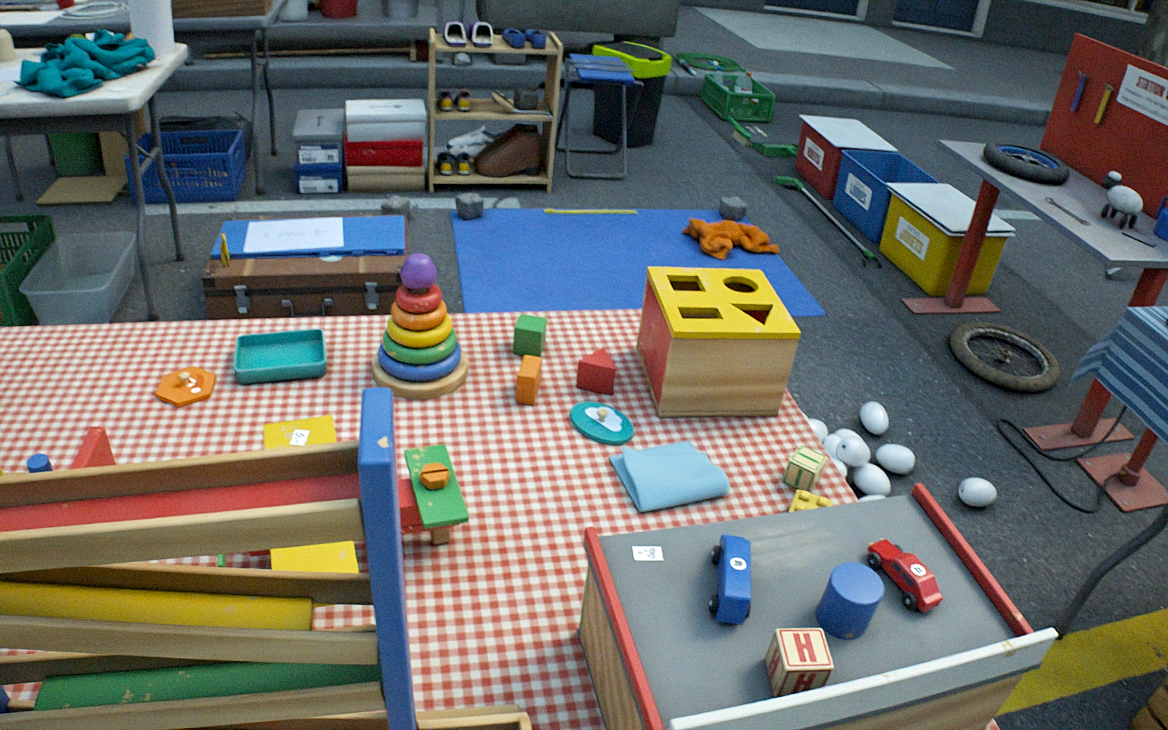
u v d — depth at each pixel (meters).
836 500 0.868
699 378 0.940
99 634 0.381
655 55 3.834
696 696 0.515
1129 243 1.994
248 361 0.969
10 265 2.130
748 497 0.862
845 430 2.098
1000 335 2.718
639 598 0.584
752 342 0.923
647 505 0.824
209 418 0.877
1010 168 2.334
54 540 0.343
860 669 0.542
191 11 2.684
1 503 0.376
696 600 0.586
